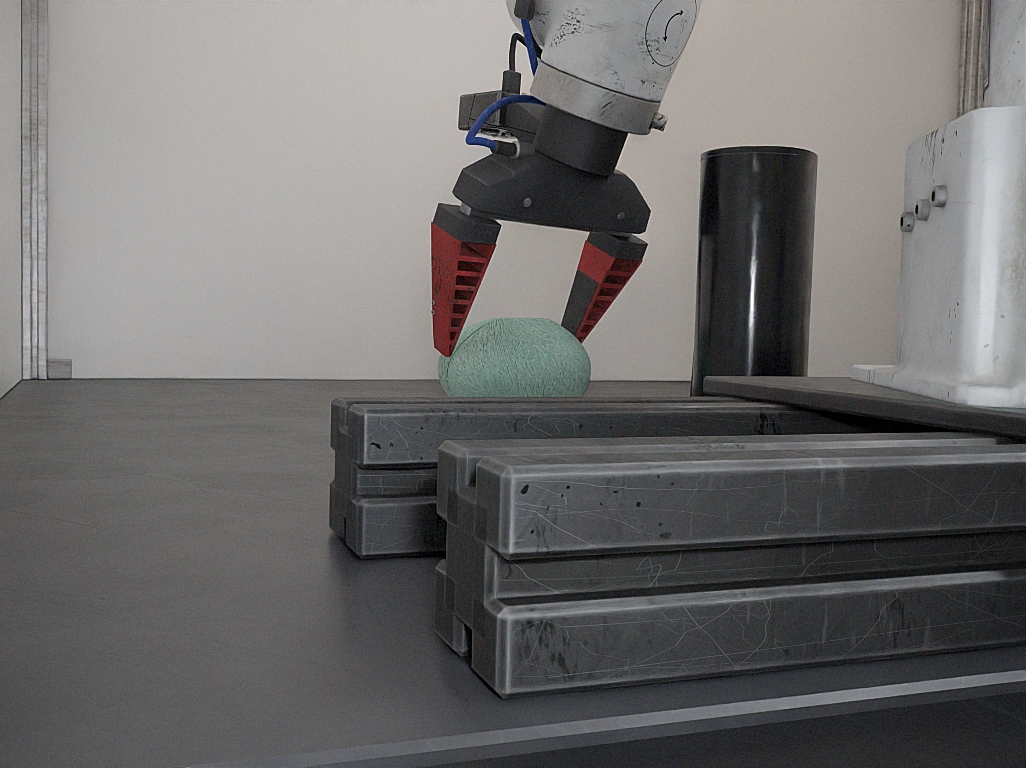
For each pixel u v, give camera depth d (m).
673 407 0.318
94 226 0.966
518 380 0.665
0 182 0.741
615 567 0.198
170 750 0.162
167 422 0.621
